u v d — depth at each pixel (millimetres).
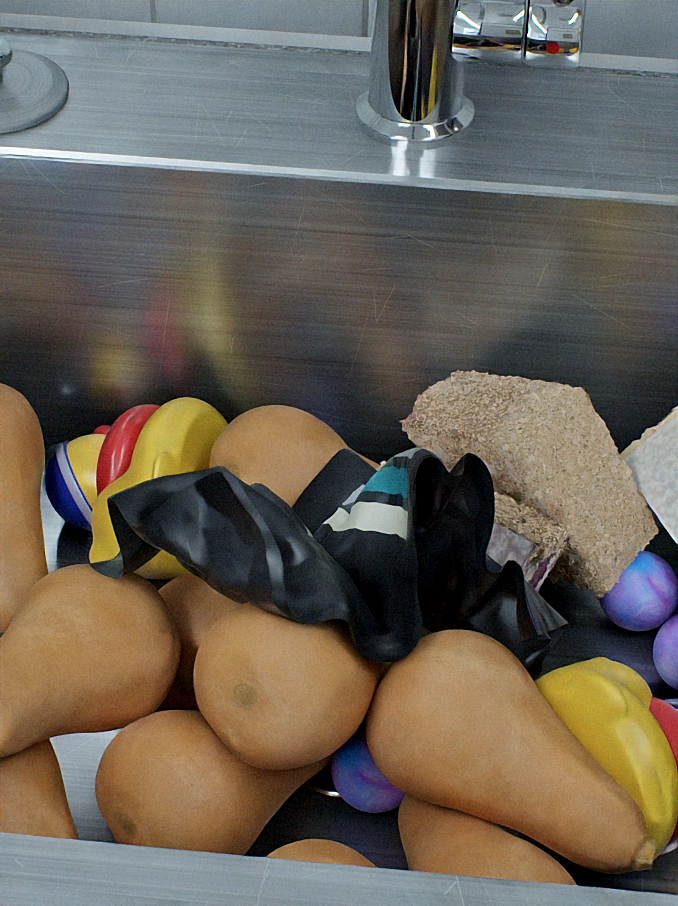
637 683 883
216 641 842
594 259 977
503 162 973
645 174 968
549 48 950
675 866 900
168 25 1051
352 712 839
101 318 1020
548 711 854
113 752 866
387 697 850
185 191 976
